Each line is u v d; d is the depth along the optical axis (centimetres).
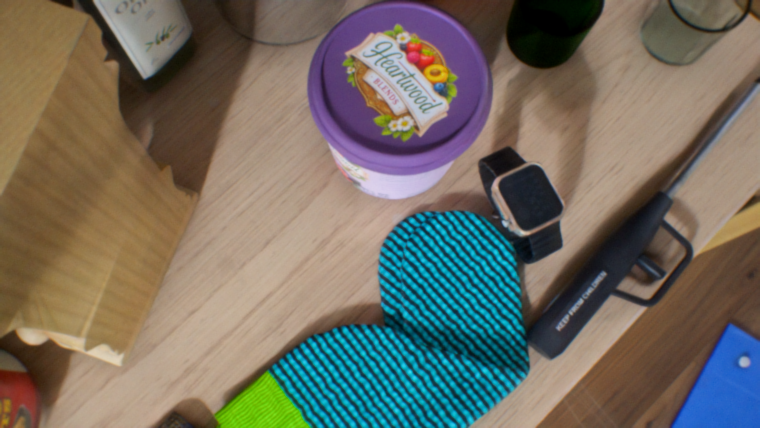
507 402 55.2
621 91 60.8
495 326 55.4
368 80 48.6
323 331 56.1
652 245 58.0
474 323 55.4
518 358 54.5
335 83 48.6
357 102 48.3
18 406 49.4
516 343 54.9
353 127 47.9
